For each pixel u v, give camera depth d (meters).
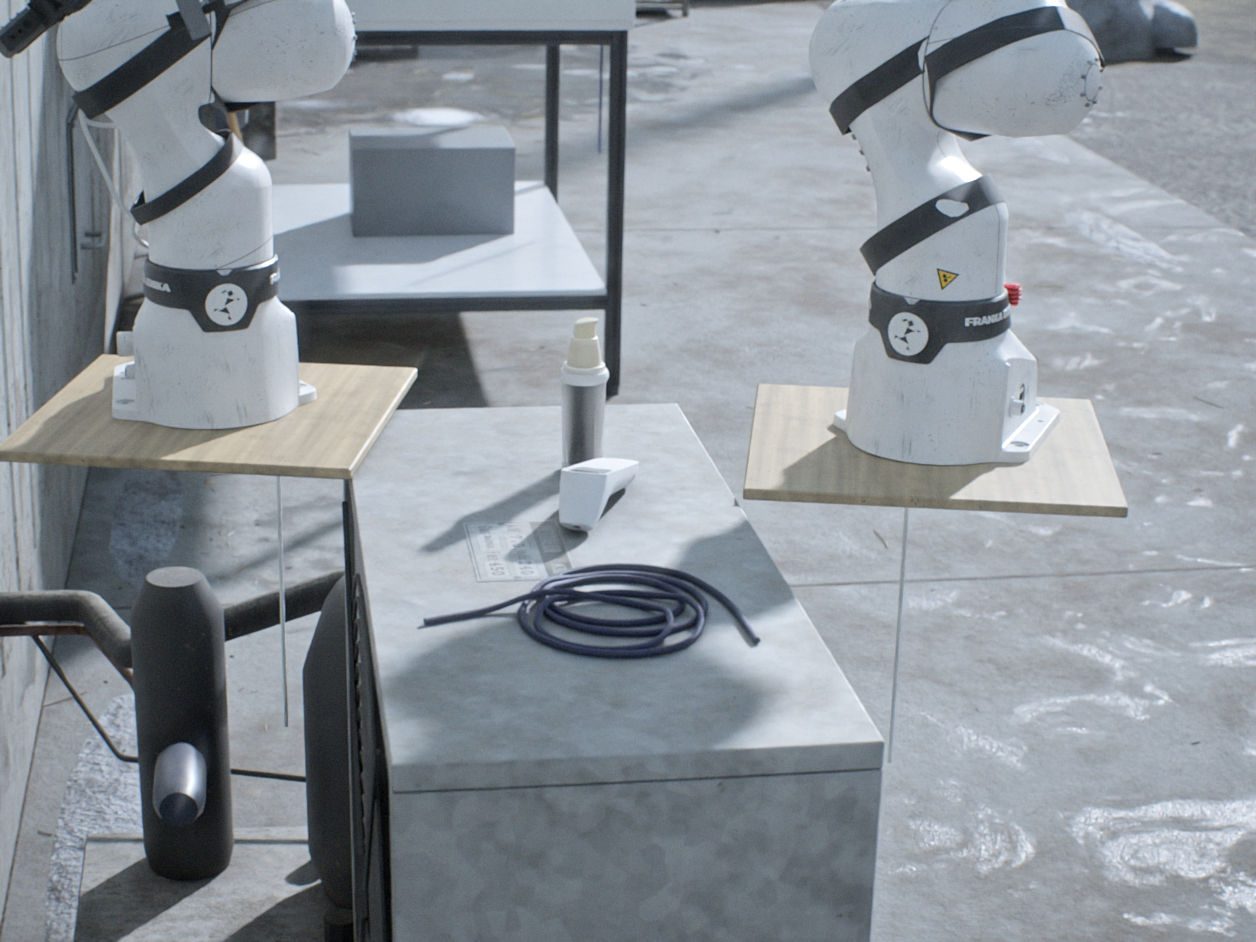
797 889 1.472
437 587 1.686
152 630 2.377
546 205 5.504
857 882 1.478
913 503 1.877
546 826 1.429
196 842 2.454
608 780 1.426
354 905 2.239
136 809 2.925
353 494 1.883
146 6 1.906
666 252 6.075
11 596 2.699
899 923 2.704
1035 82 1.833
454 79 8.884
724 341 5.224
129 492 4.121
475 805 1.417
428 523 1.818
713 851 1.454
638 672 1.546
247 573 3.756
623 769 1.426
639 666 1.556
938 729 3.238
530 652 1.574
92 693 3.277
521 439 2.034
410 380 2.175
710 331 5.306
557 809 1.427
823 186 6.995
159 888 2.451
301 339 5.158
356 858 2.046
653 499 1.887
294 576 3.750
